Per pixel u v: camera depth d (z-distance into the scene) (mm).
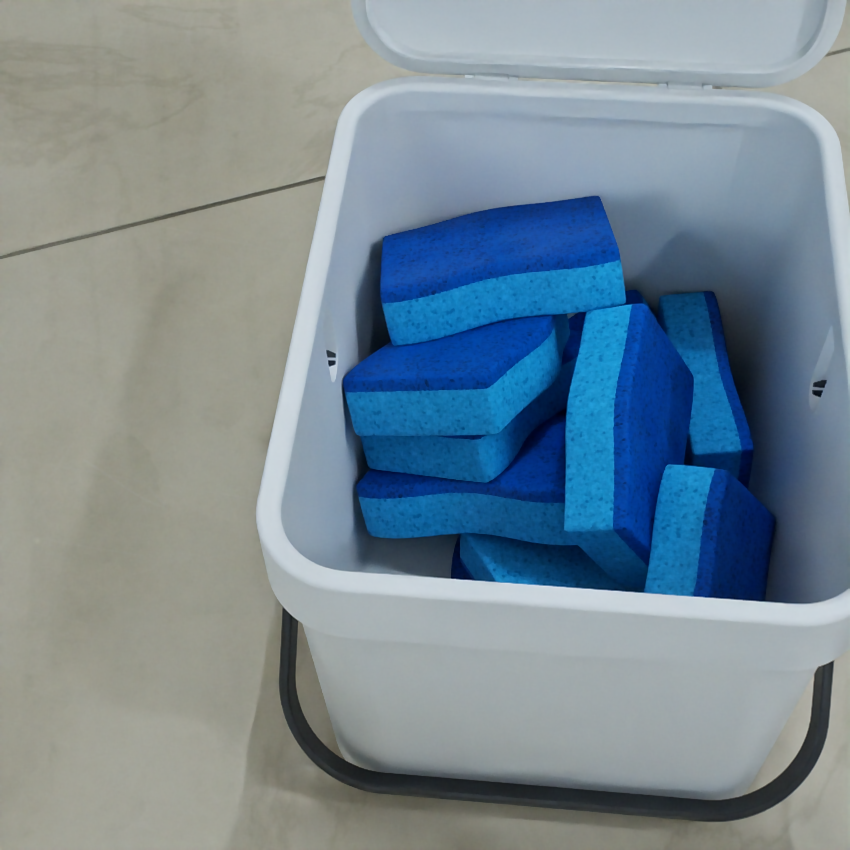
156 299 748
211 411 699
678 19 545
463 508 570
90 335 733
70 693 602
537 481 548
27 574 641
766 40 546
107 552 647
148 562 643
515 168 594
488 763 529
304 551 486
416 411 540
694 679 451
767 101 551
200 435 689
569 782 537
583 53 557
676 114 560
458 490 567
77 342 730
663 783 528
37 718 595
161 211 791
